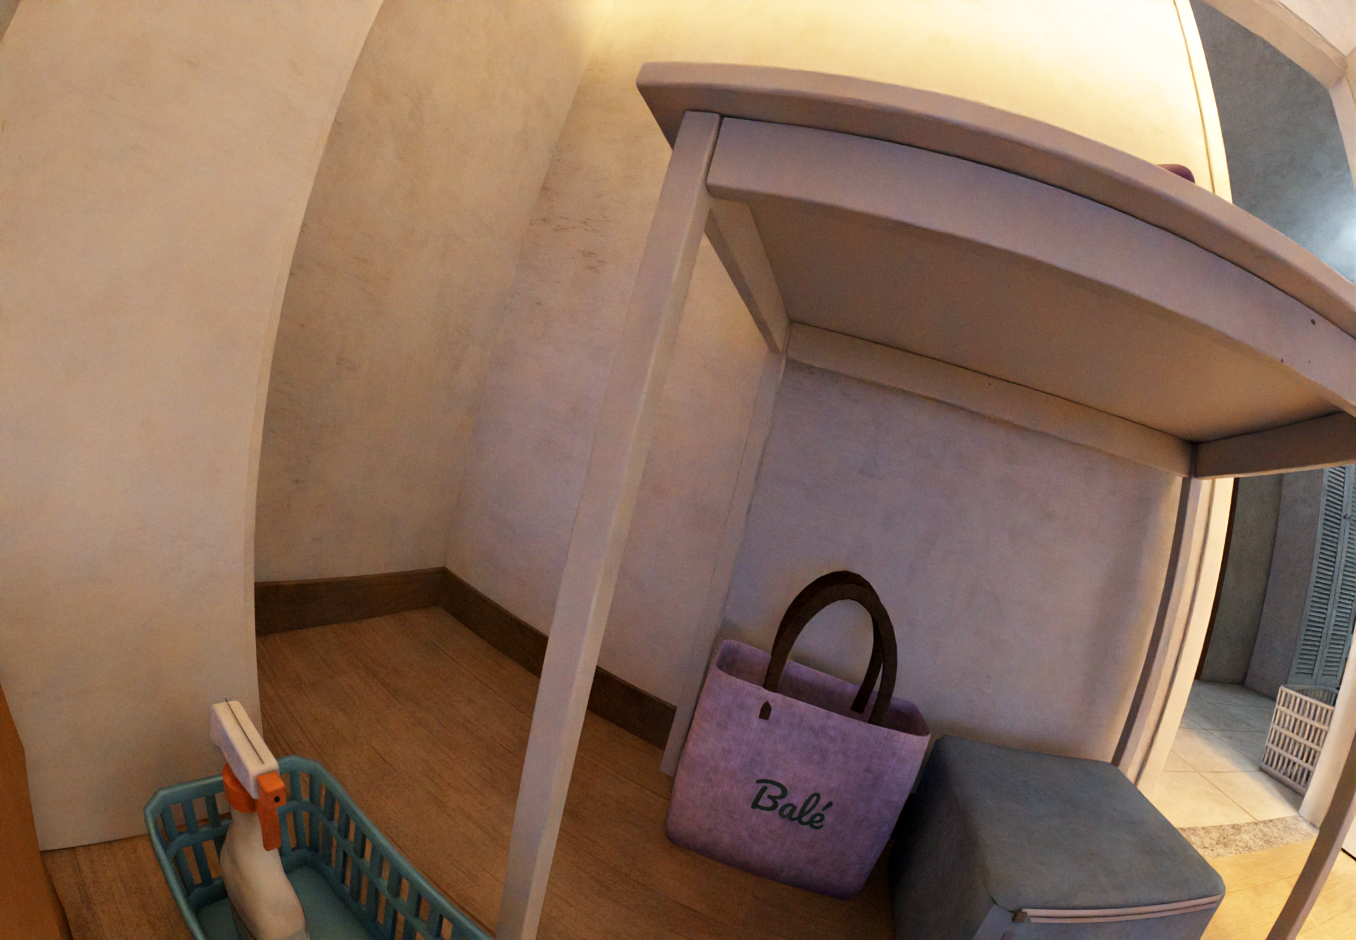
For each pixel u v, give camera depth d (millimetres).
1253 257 184
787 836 518
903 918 407
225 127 296
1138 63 694
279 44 332
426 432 912
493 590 964
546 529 946
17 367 111
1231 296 201
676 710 738
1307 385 170
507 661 901
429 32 689
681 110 351
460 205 879
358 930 241
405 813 424
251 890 148
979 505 713
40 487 131
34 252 121
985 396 676
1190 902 165
